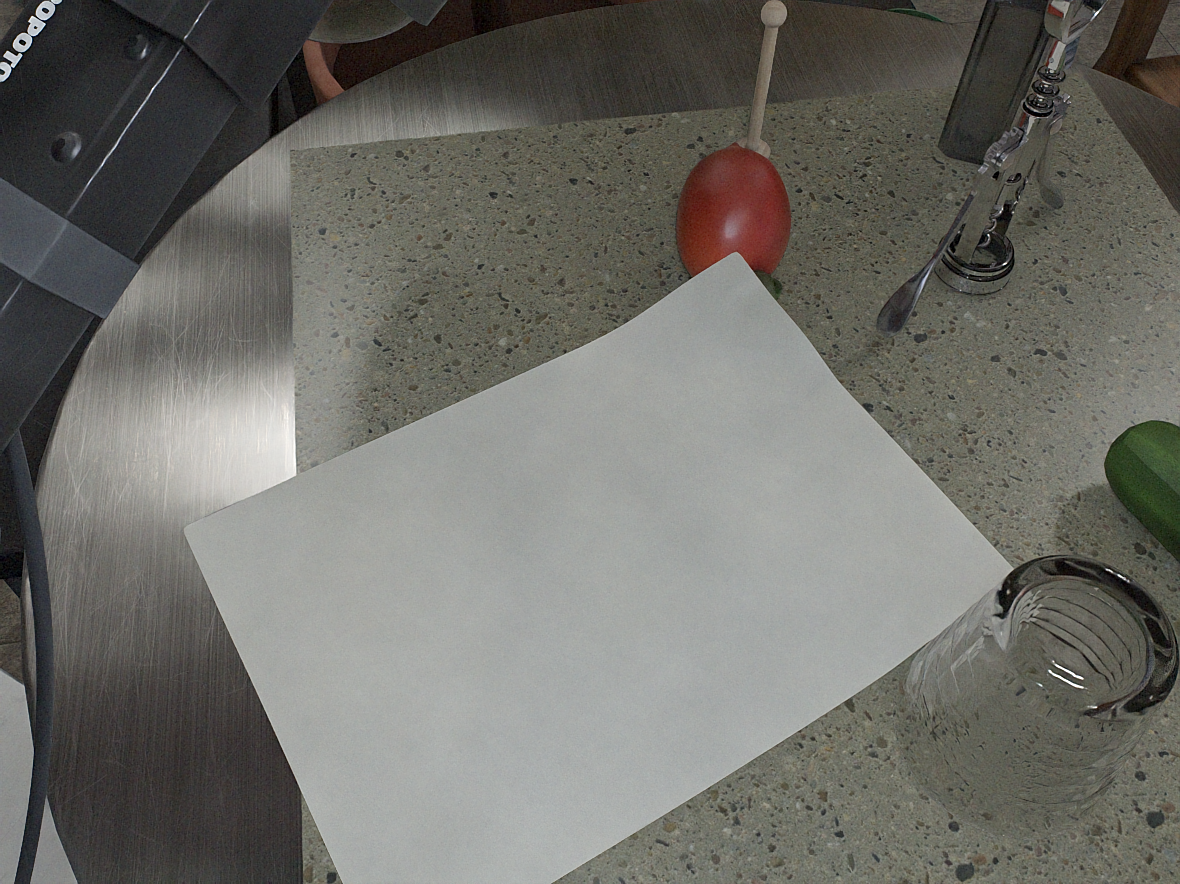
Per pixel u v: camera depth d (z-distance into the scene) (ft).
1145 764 1.379
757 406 1.700
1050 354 1.771
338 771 1.360
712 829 1.326
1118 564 1.546
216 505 1.587
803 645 1.466
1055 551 1.557
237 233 1.912
